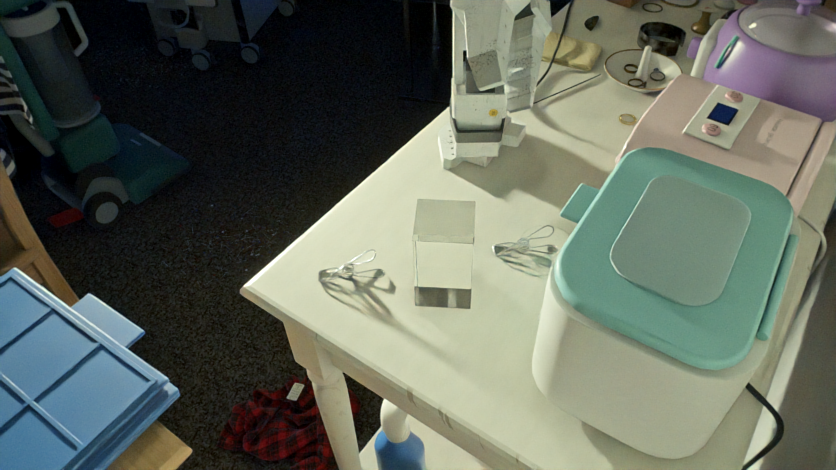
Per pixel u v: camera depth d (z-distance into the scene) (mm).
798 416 678
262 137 1995
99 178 1681
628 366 397
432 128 748
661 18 932
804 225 622
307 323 551
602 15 942
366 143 1961
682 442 425
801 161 556
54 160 1695
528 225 630
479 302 563
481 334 538
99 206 1660
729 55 704
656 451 441
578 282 405
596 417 454
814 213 634
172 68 2308
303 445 1223
